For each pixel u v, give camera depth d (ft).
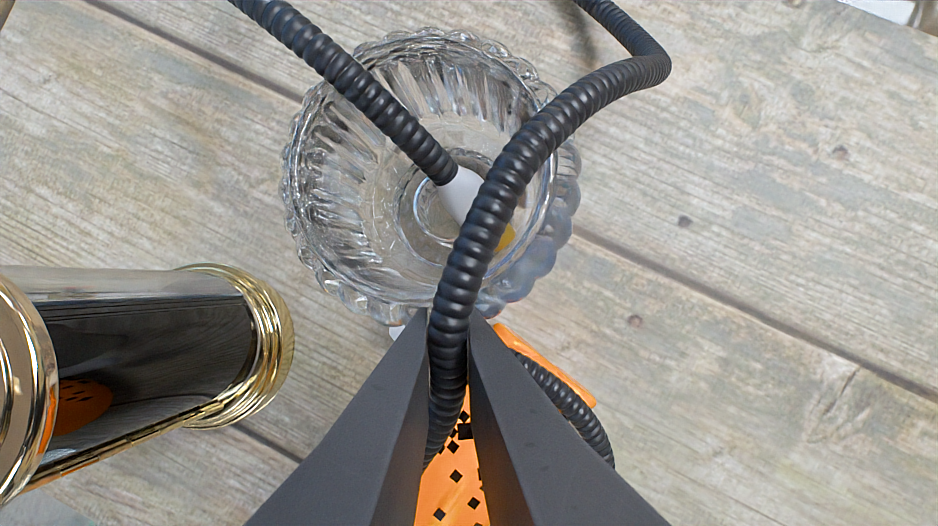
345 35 0.636
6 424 0.304
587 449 0.218
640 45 0.491
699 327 0.576
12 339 0.308
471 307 0.297
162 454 0.633
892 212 0.562
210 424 0.588
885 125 0.567
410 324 0.312
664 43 0.596
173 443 0.633
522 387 0.256
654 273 0.584
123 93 0.663
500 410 0.240
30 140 0.673
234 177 0.642
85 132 0.666
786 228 0.572
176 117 0.654
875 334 0.558
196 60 0.655
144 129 0.658
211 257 0.640
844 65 0.575
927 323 0.553
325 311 0.621
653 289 0.583
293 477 0.206
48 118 0.672
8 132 0.677
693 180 0.585
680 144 0.588
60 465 0.402
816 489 0.556
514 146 0.293
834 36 0.577
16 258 0.667
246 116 0.644
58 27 0.677
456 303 0.291
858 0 0.653
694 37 0.593
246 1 0.343
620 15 0.540
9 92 0.679
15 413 0.305
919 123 0.564
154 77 0.660
